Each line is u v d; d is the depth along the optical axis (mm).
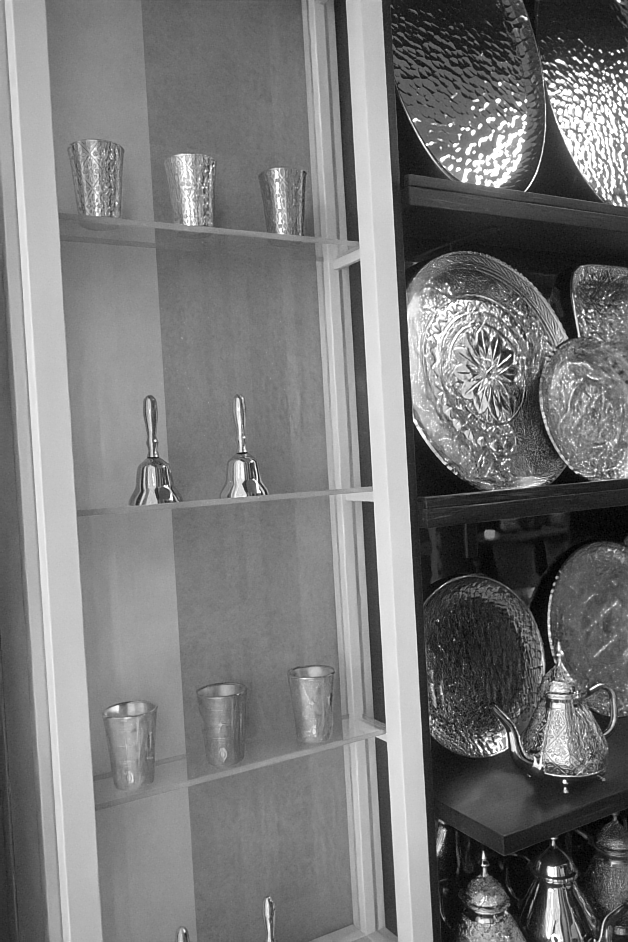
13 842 778
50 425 722
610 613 1227
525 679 1126
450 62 1057
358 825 996
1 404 825
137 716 794
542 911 1018
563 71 1167
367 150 897
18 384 803
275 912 890
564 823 895
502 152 1072
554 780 984
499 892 973
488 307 1116
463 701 1072
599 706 1172
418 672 920
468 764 1049
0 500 823
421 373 1024
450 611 1087
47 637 732
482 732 1077
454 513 952
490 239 1102
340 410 988
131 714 843
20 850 828
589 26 1215
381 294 901
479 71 1079
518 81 1111
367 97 895
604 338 1222
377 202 900
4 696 823
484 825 878
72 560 730
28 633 813
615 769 1006
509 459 1079
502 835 853
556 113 1143
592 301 1225
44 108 723
